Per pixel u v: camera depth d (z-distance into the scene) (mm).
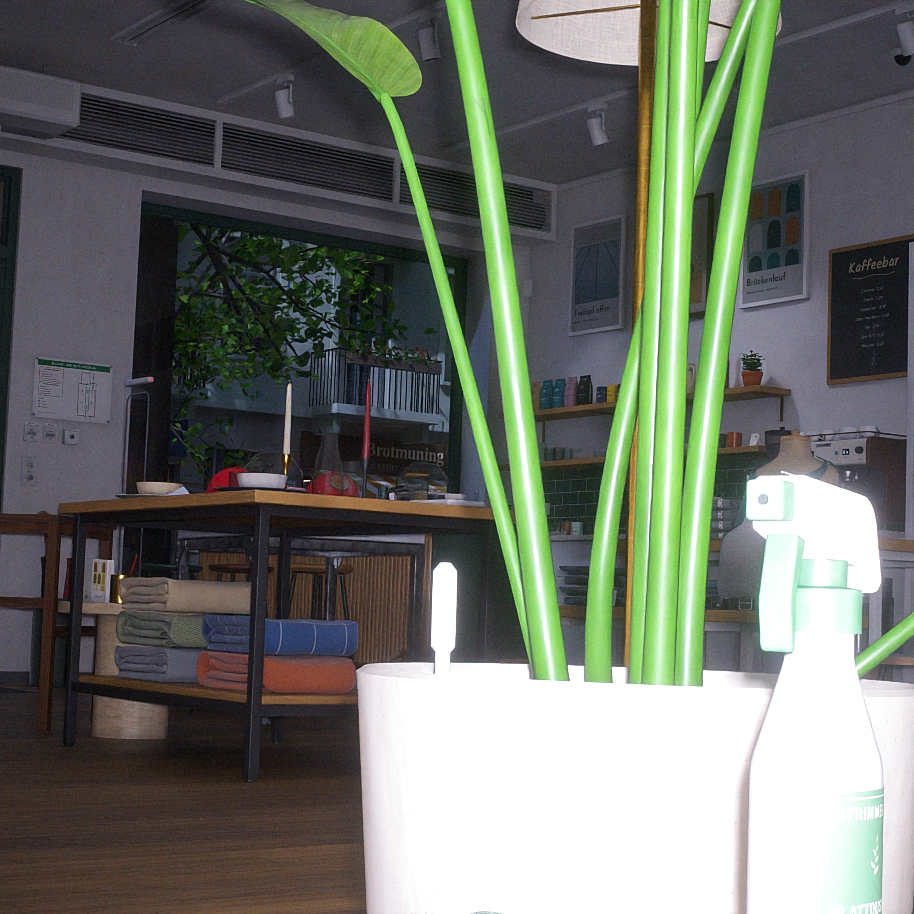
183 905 2727
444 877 1157
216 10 8344
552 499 11246
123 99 9729
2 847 3282
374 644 8549
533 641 1268
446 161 10976
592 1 2604
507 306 1271
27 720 6730
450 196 11036
